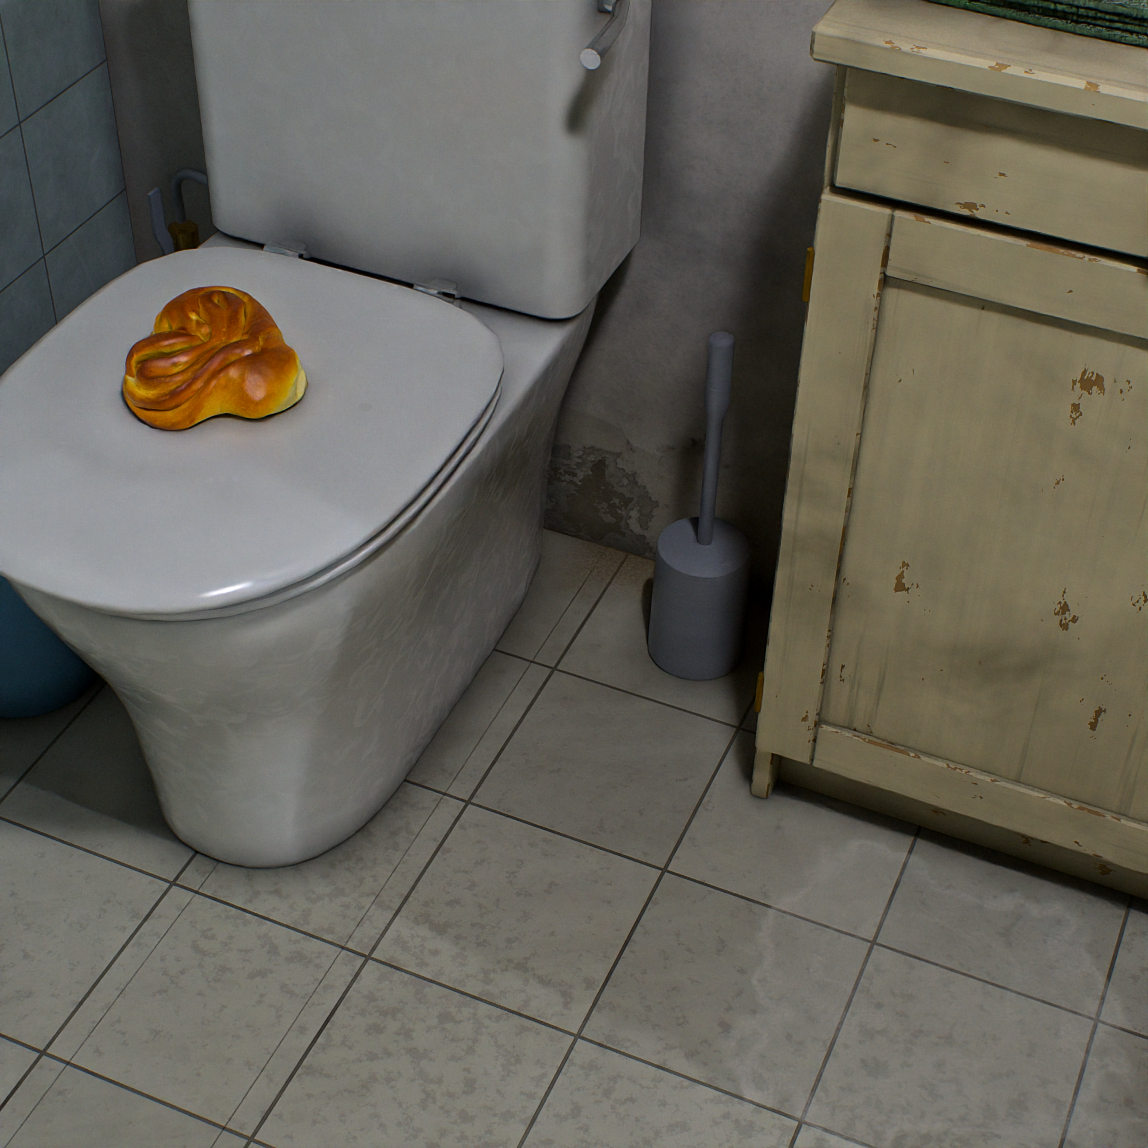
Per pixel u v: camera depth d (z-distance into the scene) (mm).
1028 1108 1615
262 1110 1598
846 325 1477
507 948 1726
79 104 1985
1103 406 1437
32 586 1408
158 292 1669
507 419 1644
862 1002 1691
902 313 1458
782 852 1816
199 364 1516
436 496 1551
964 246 1395
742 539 1937
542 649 2014
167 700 1565
